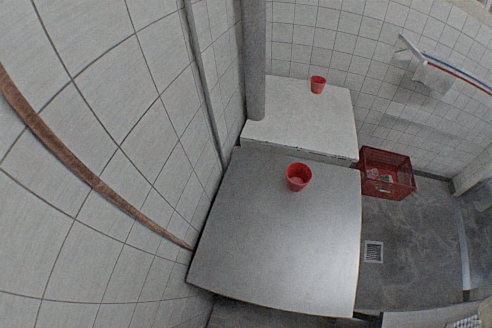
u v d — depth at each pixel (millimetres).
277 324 1176
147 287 430
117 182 314
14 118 116
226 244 690
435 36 785
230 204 788
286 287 586
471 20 551
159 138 424
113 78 257
